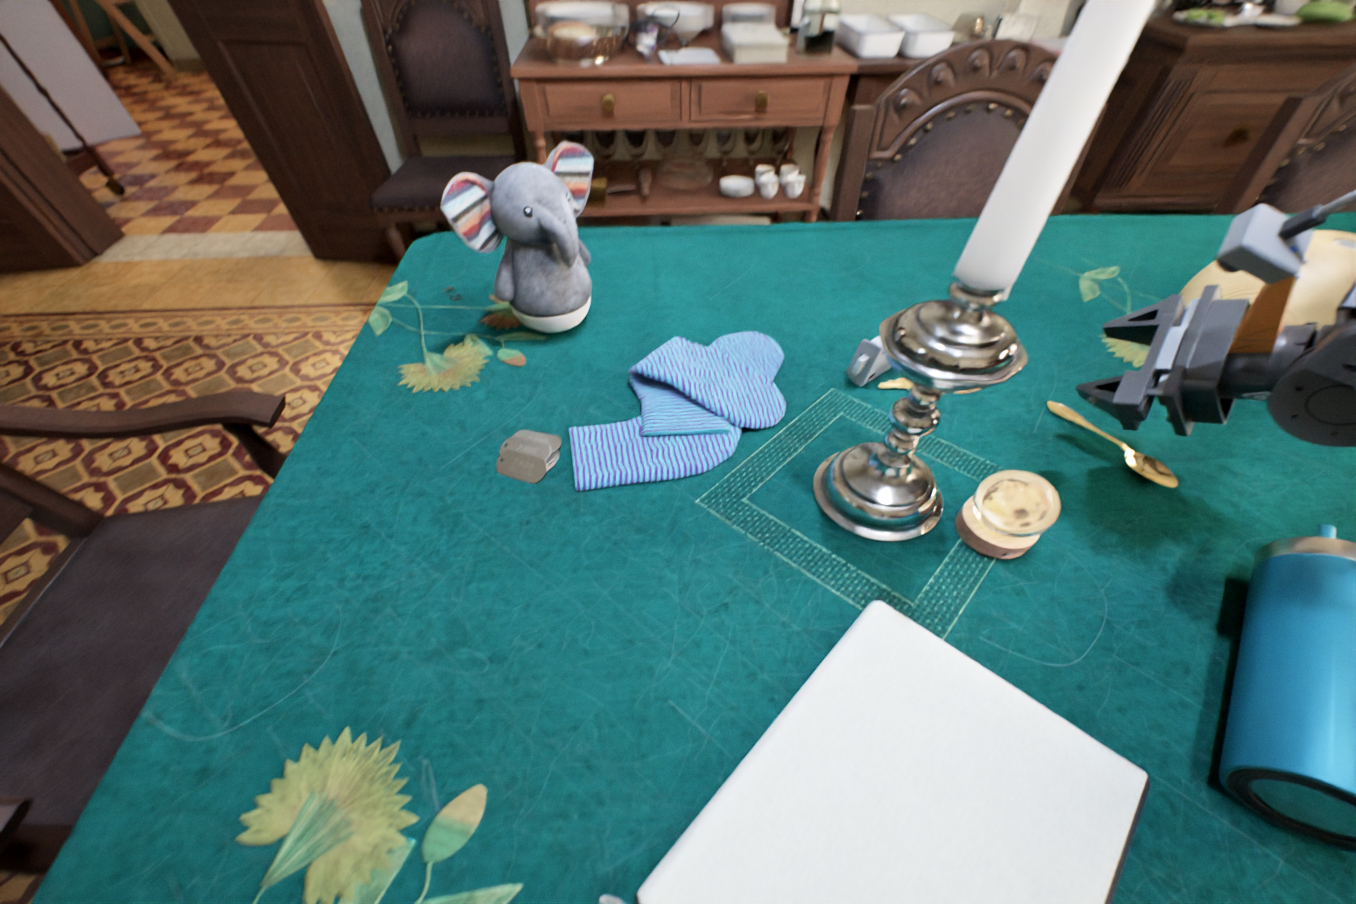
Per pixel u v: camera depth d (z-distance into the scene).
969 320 0.342
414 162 1.821
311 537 0.473
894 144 0.881
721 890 0.299
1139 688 0.387
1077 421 0.567
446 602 0.432
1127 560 0.459
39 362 1.809
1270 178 0.973
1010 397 0.602
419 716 0.374
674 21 1.576
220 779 0.347
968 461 0.537
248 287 2.138
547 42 1.410
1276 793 0.317
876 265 0.806
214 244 2.387
